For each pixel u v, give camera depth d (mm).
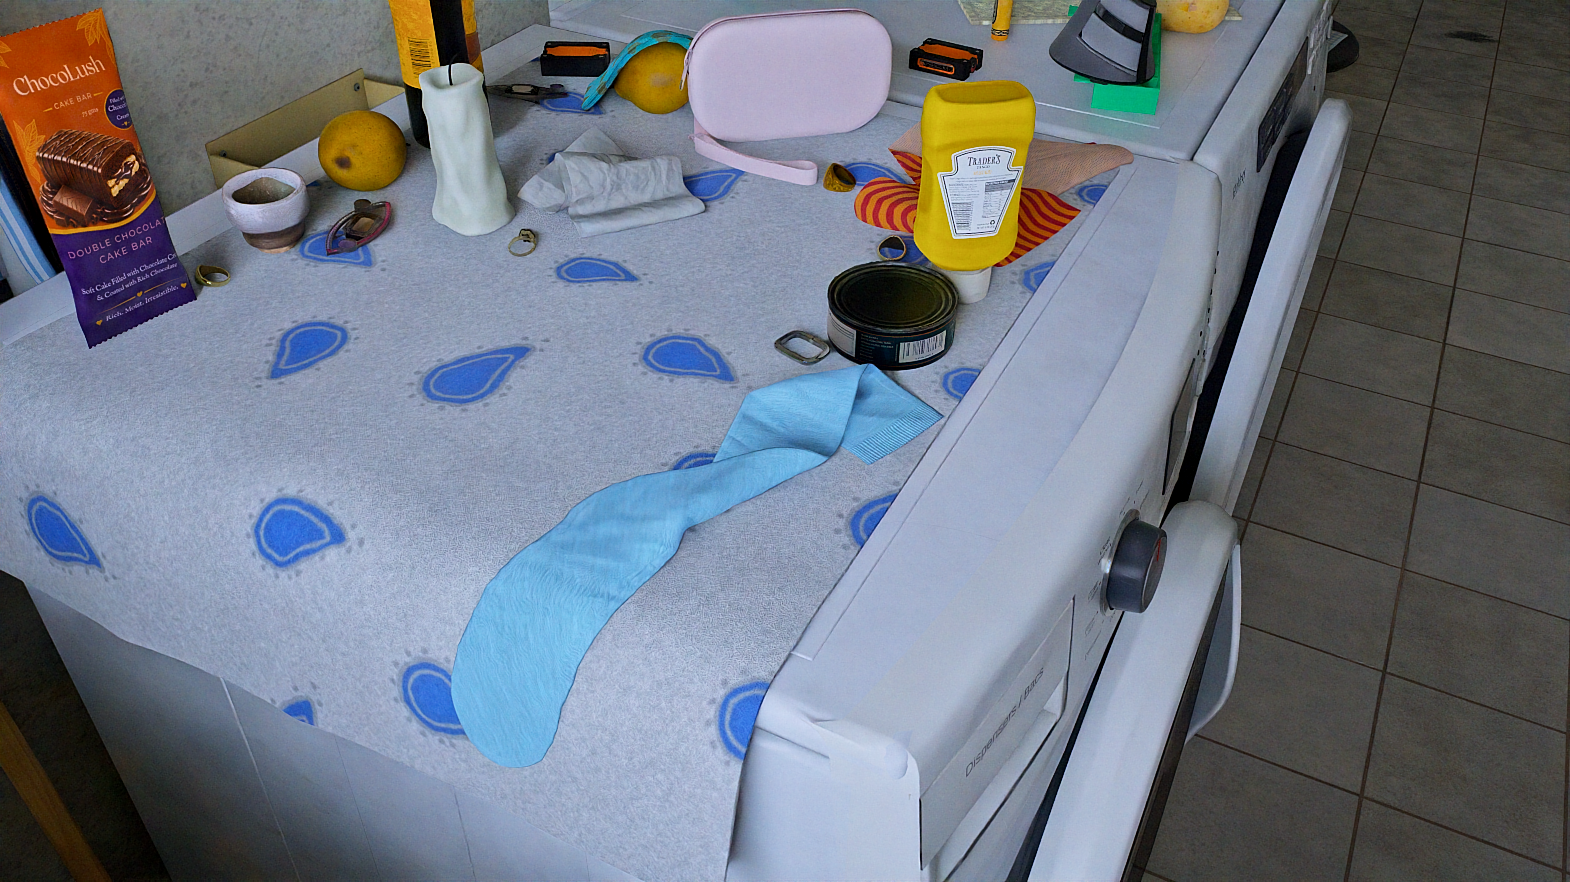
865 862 638
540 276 896
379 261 908
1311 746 1802
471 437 751
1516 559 2115
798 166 1022
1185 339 867
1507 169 3274
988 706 642
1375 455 2328
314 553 696
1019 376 820
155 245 816
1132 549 760
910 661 626
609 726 633
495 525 687
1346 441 2359
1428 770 1773
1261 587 2052
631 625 636
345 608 693
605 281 892
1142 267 932
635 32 1298
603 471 729
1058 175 1006
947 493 727
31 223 976
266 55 1177
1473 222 3043
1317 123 1348
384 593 681
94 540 765
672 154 1054
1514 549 2135
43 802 1025
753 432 756
